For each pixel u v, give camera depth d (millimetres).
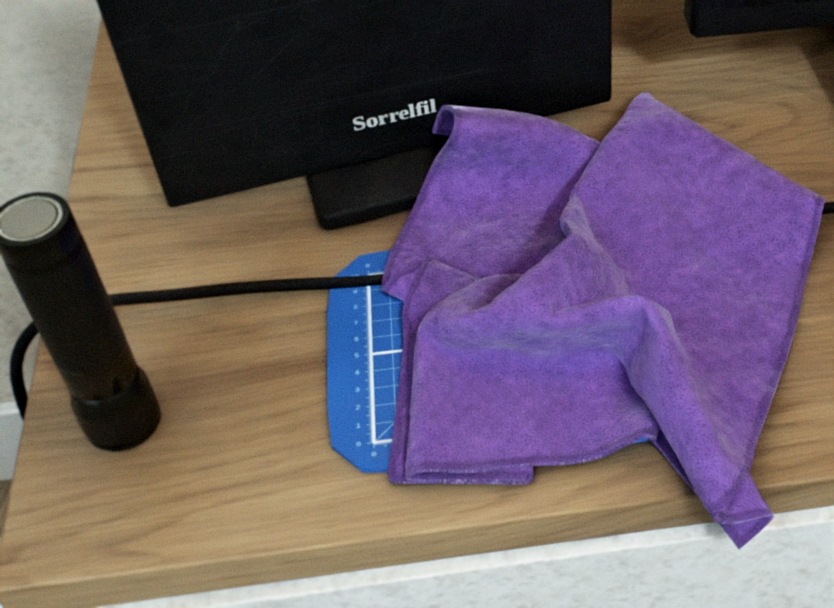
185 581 539
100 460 566
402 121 668
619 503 552
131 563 531
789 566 601
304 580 556
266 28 601
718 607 619
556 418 573
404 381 589
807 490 564
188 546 537
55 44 887
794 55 761
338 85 638
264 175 660
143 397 560
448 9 630
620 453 569
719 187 663
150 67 593
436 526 543
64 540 539
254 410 584
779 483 559
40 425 578
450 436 558
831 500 574
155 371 599
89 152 701
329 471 562
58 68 901
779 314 621
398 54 638
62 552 535
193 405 586
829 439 574
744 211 652
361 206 658
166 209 672
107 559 533
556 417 573
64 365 527
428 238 651
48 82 908
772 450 570
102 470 562
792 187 653
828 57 760
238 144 641
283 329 617
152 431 574
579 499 553
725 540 575
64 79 909
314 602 558
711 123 720
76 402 550
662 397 550
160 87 602
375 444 568
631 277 625
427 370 574
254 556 535
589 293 578
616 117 723
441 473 553
